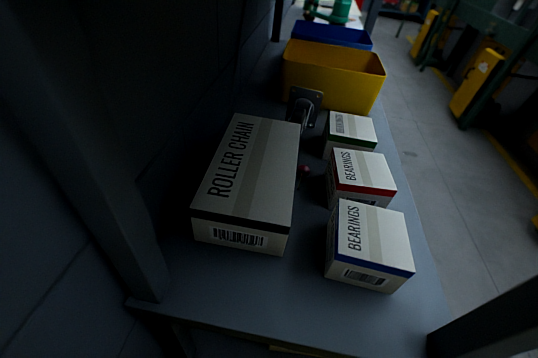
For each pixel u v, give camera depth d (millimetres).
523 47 2063
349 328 331
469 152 2335
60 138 150
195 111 469
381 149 630
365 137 531
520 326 220
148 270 275
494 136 2599
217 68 546
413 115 2743
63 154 159
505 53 2802
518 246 1613
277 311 337
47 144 156
